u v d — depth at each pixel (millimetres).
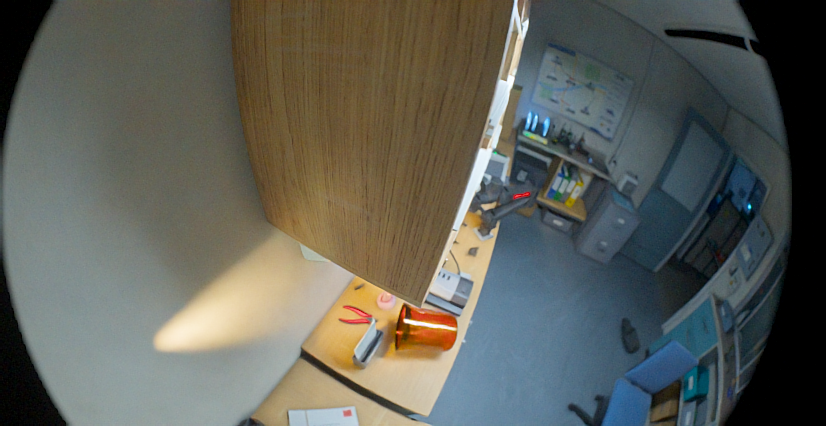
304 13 160
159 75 151
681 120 1276
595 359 1299
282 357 612
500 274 1974
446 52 138
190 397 275
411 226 240
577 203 2363
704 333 541
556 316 1651
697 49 546
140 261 189
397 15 136
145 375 179
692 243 1852
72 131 72
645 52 1228
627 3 880
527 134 2126
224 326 363
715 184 1041
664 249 1793
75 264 91
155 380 198
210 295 319
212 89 223
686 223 1473
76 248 94
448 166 185
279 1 160
